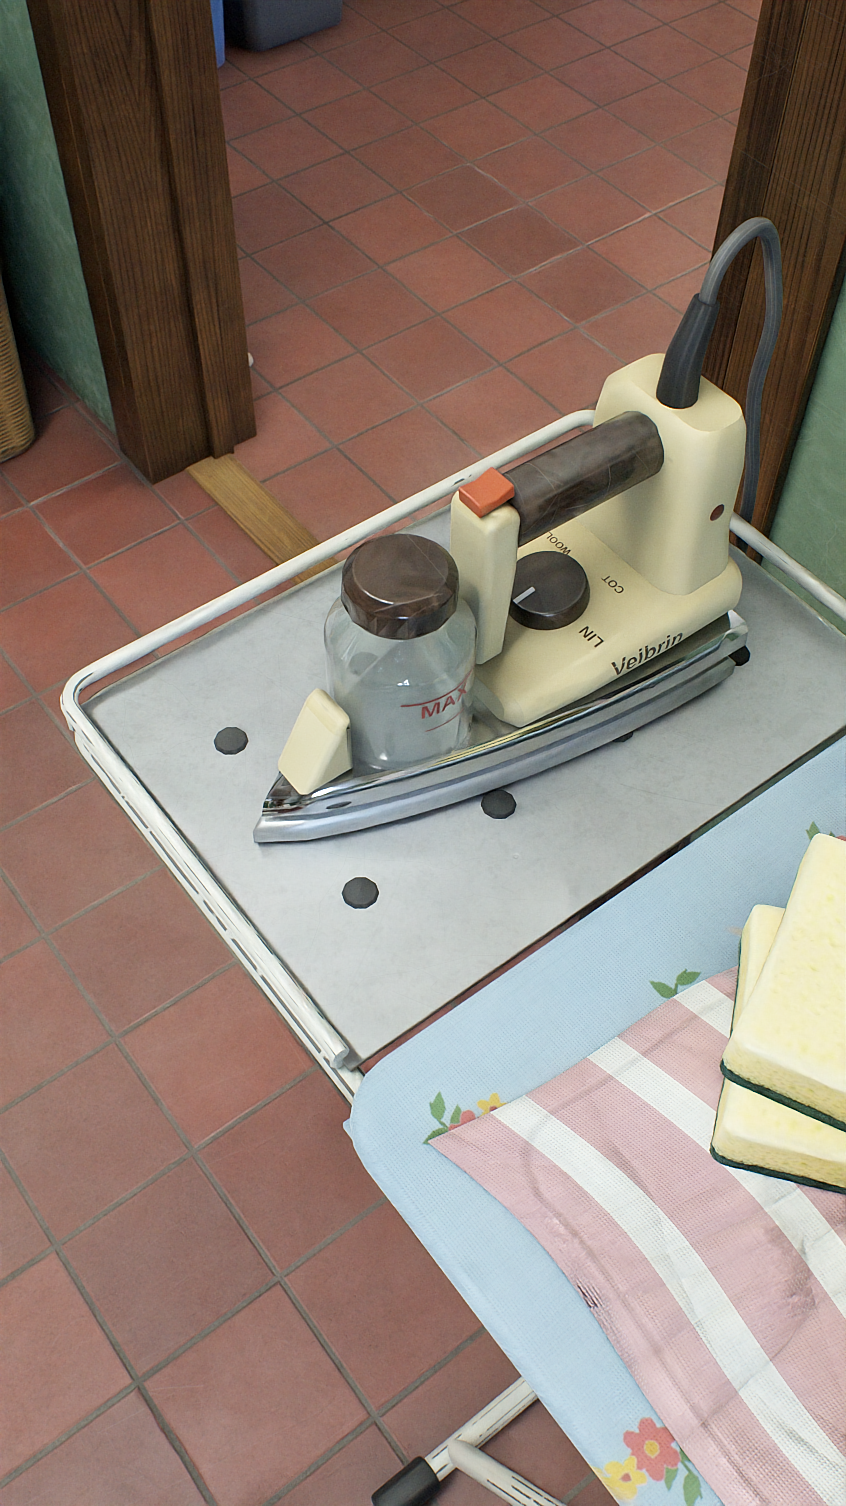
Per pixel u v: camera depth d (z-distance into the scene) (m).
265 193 2.380
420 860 0.602
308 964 0.572
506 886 0.594
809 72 0.733
